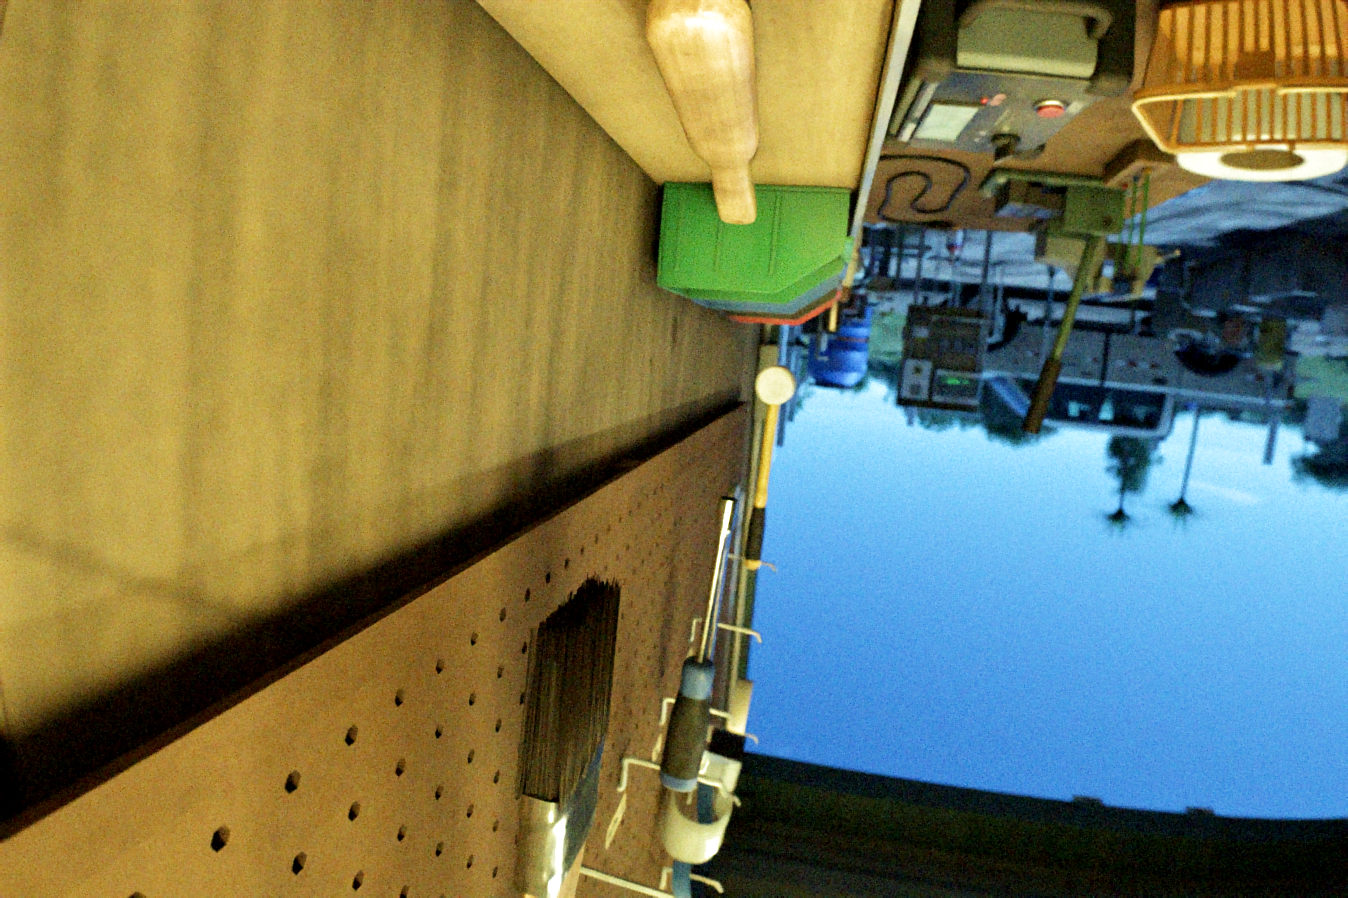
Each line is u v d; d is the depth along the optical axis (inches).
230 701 5.97
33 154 4.33
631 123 14.95
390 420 9.24
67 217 4.69
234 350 6.52
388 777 8.52
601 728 9.95
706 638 20.19
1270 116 19.09
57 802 4.26
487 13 10.36
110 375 5.24
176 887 5.24
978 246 256.95
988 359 368.02
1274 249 181.77
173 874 5.22
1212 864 61.53
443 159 9.75
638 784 24.71
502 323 12.18
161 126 5.37
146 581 5.75
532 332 13.48
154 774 5.05
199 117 5.73
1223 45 16.32
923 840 67.88
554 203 13.85
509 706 12.25
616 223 17.93
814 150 15.80
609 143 16.70
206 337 6.17
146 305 5.50
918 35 17.72
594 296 16.84
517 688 12.53
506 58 11.16
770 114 13.63
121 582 5.50
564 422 15.73
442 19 9.21
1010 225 51.19
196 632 6.35
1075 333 356.96
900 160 36.88
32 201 4.39
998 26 17.30
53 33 4.26
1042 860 65.40
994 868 65.44
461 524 11.49
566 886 9.30
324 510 8.10
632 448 21.98
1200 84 16.62
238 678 6.93
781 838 69.23
